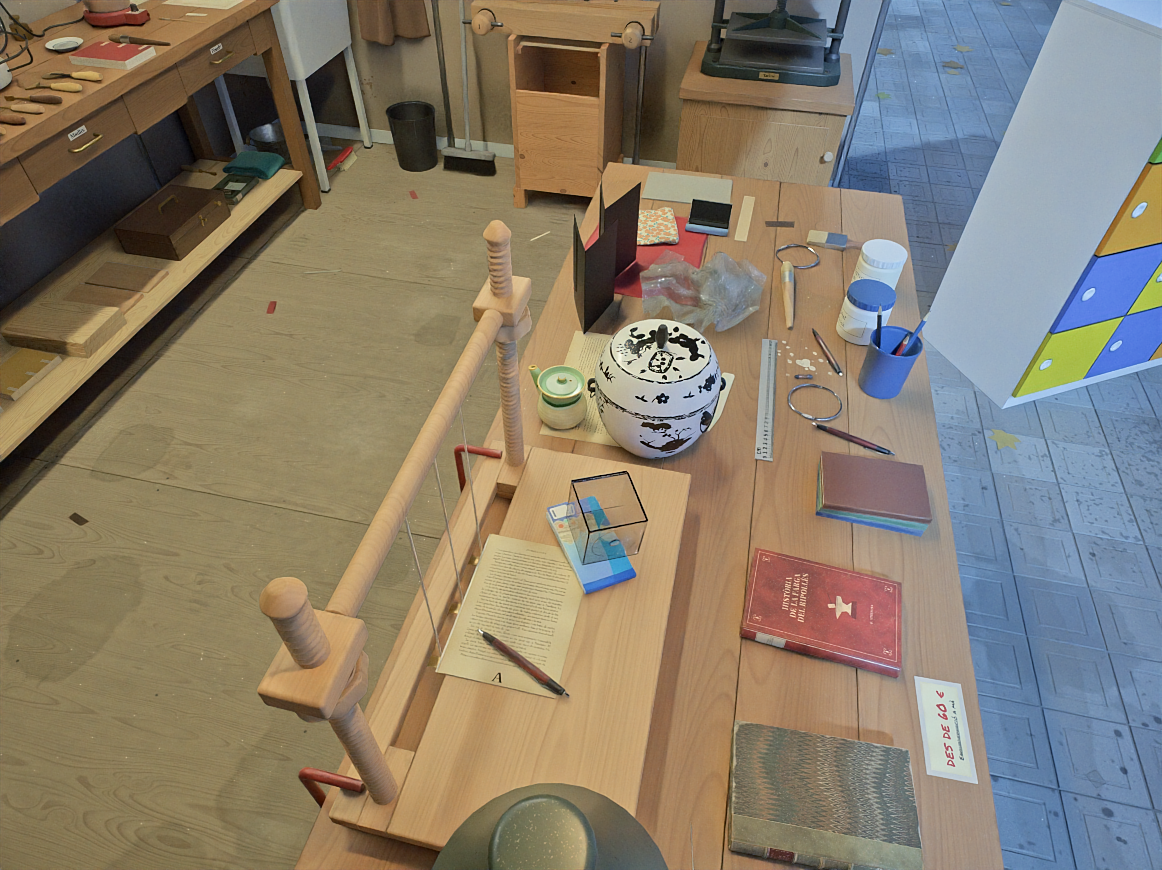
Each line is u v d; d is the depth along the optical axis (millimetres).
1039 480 2338
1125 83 1923
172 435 2439
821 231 1629
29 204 2050
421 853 771
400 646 935
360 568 590
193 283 3047
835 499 1060
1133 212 2015
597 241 1283
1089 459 2404
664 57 3356
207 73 2632
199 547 2128
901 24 5447
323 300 2972
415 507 2238
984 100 4464
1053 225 2212
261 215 3435
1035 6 5774
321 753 1725
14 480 2297
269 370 2671
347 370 2675
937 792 818
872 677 912
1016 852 1596
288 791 1666
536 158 3307
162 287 2697
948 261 3218
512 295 852
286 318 2887
